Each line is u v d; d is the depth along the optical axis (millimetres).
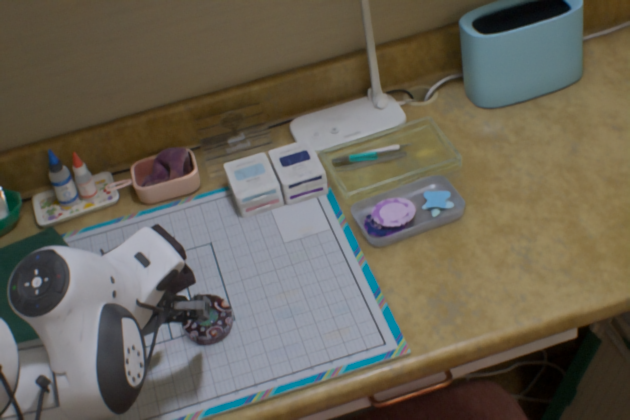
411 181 1639
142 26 1667
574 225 1505
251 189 1604
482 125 1725
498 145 1677
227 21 1704
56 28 1628
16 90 1670
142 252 1165
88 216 1693
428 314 1411
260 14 1713
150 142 1772
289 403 1331
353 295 1452
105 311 1052
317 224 1582
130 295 1125
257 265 1530
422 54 1823
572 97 1748
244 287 1498
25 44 1629
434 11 1804
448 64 1851
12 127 1706
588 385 1927
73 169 1680
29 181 1750
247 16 1709
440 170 1649
